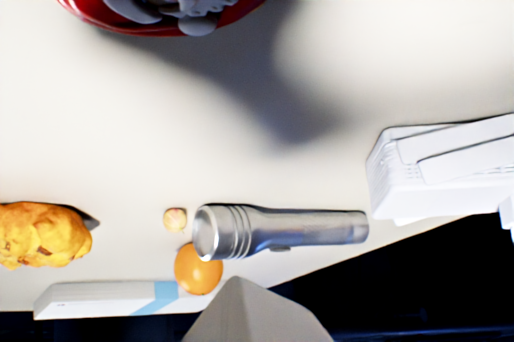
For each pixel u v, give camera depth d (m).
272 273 0.904
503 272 3.132
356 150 0.505
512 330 2.767
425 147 0.458
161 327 1.876
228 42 0.339
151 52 0.340
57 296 0.805
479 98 0.441
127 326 2.042
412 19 0.339
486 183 0.458
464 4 0.332
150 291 0.857
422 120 0.465
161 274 0.829
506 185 0.461
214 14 0.291
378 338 2.366
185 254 0.681
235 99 0.400
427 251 3.494
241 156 0.488
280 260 0.834
